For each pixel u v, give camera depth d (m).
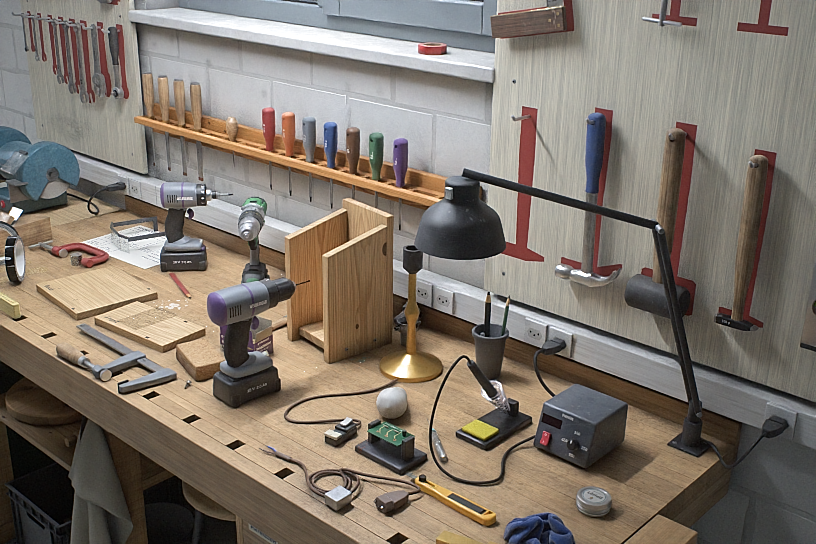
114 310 2.213
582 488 1.568
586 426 1.650
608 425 1.672
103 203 3.022
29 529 2.735
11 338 2.155
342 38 2.212
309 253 2.077
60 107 3.052
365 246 1.989
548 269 1.909
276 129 2.417
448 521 1.519
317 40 2.182
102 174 2.951
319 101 2.284
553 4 1.721
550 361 1.984
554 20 1.721
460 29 2.052
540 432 1.707
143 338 2.082
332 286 1.964
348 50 2.119
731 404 1.693
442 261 2.147
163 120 2.639
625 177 1.739
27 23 3.057
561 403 1.702
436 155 2.079
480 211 1.535
